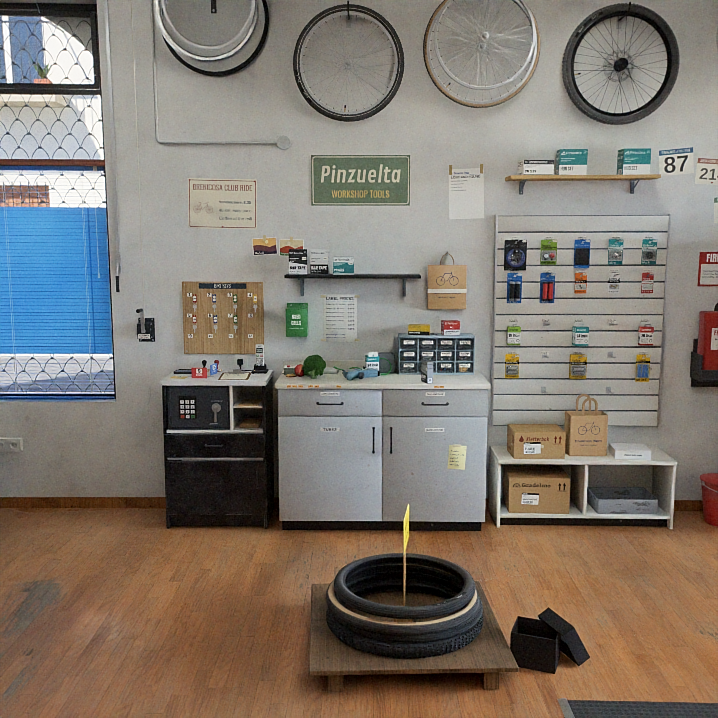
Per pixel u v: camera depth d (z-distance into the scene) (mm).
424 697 3185
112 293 5182
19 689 3257
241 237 5120
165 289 5174
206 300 5164
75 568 4412
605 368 5181
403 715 3068
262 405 4867
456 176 5048
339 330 5195
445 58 4949
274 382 5252
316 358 4854
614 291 5099
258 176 5064
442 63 4769
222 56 4770
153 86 4975
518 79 4961
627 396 5205
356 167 5045
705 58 4932
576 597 4060
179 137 5037
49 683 3296
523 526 5035
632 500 5015
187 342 5204
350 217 5093
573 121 4993
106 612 3901
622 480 5296
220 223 5108
